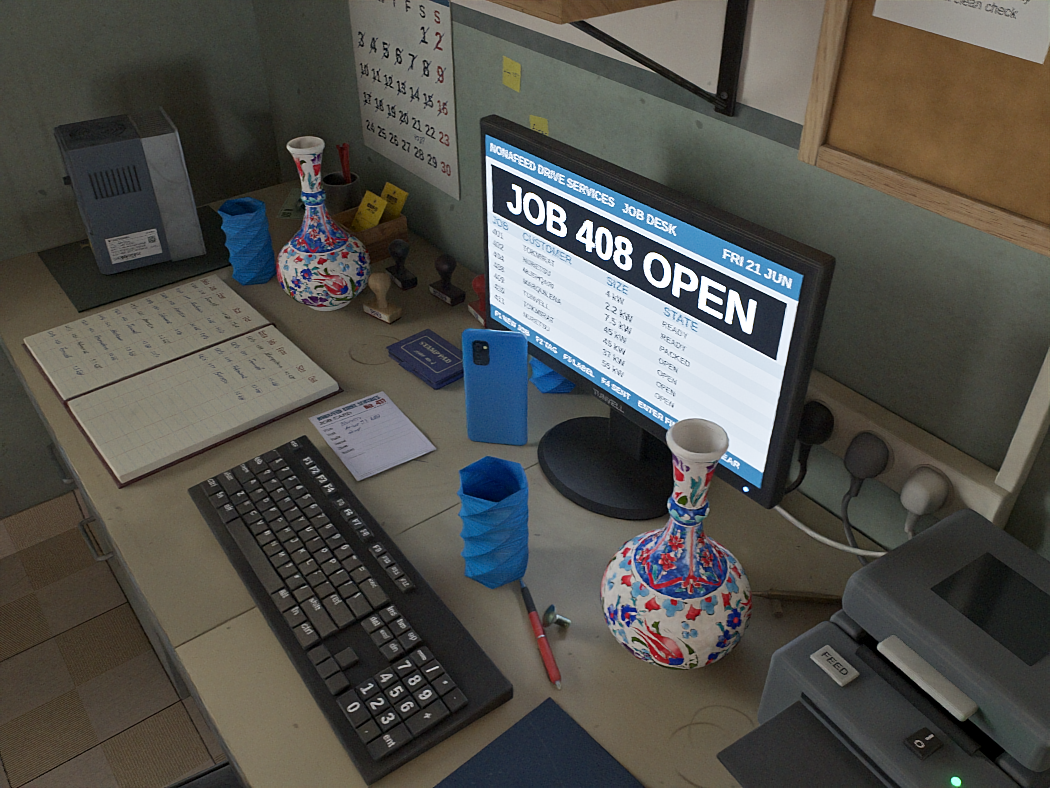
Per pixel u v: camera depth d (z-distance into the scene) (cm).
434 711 79.3
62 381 120.0
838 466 99.2
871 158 80.3
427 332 129.2
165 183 141.5
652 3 68.3
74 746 164.5
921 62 73.4
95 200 137.4
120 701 172.2
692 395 90.0
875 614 72.8
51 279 144.9
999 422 81.5
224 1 175.3
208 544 98.1
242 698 82.6
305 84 172.9
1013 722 64.2
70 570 198.9
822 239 89.7
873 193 83.2
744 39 88.3
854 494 91.8
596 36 77.7
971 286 78.8
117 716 169.6
